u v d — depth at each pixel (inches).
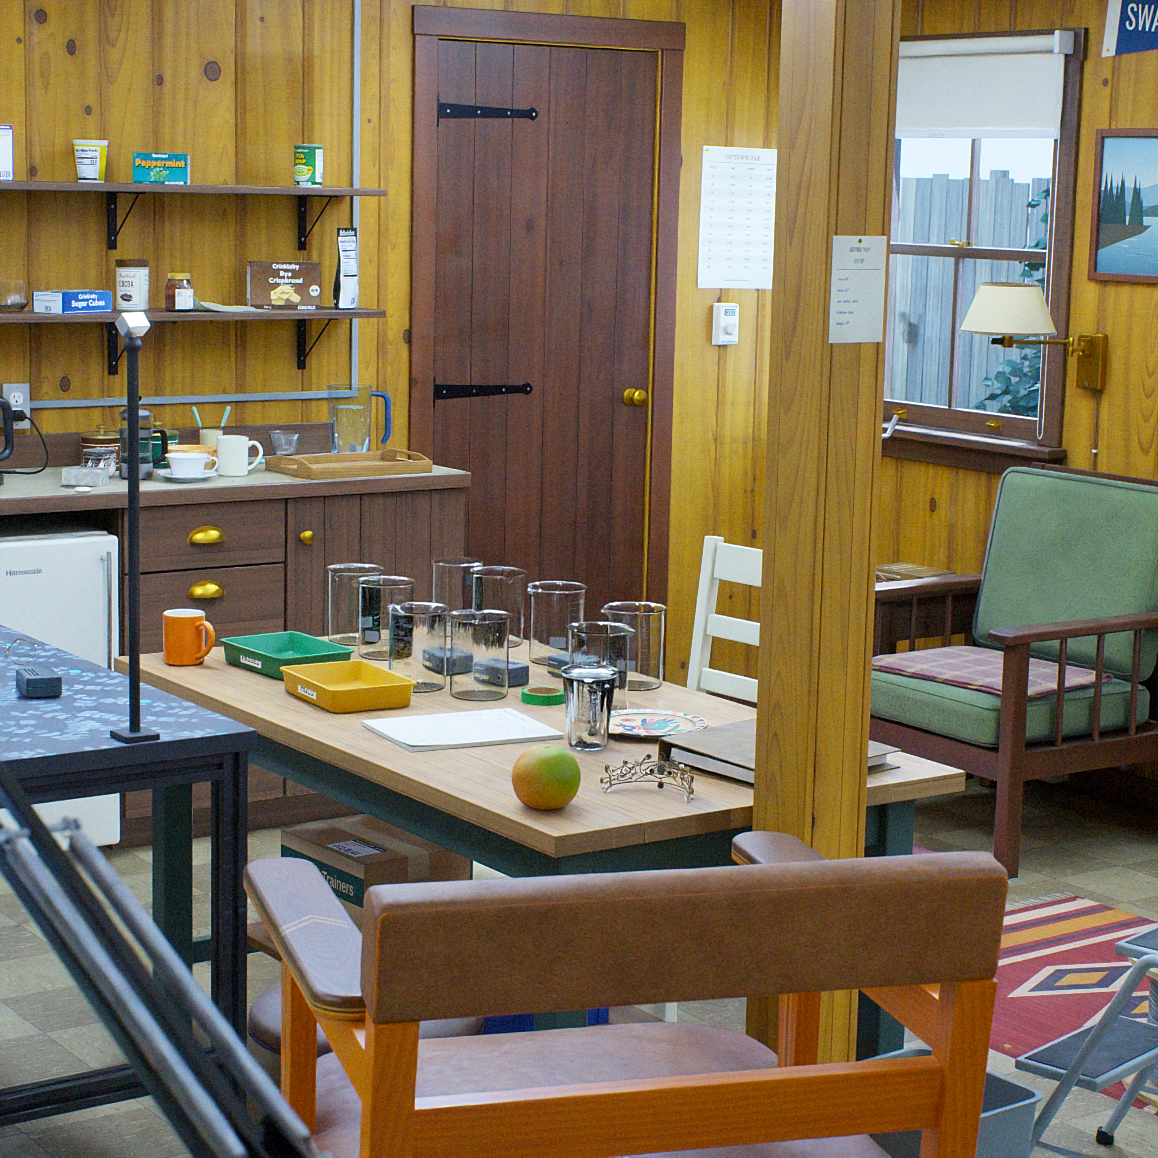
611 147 285.46
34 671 169.18
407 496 251.80
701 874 97.10
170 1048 44.51
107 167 250.90
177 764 157.26
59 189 239.27
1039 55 269.53
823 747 142.63
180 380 258.71
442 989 94.43
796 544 141.38
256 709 170.55
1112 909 229.33
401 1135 95.74
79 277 250.74
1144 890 236.48
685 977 97.20
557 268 283.64
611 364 289.89
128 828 242.39
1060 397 271.64
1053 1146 160.31
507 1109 97.27
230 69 256.85
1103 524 252.97
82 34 247.25
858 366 139.95
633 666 178.93
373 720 166.49
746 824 147.71
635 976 96.57
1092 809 266.61
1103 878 240.21
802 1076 100.73
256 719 168.90
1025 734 237.21
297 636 189.18
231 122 257.77
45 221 247.85
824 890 97.73
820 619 141.16
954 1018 101.15
